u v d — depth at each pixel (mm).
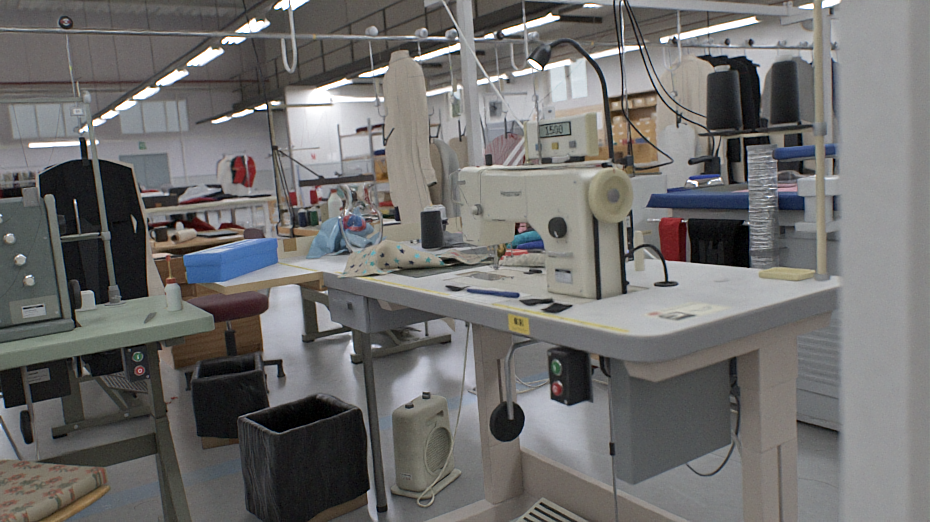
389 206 11117
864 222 525
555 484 2032
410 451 2547
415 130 3585
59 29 2881
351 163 17223
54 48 22999
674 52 11621
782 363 1340
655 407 1245
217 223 18965
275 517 2368
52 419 3773
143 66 24417
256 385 3205
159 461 2334
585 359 1238
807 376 2878
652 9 11865
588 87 13301
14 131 22666
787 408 1363
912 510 529
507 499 2135
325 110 16789
